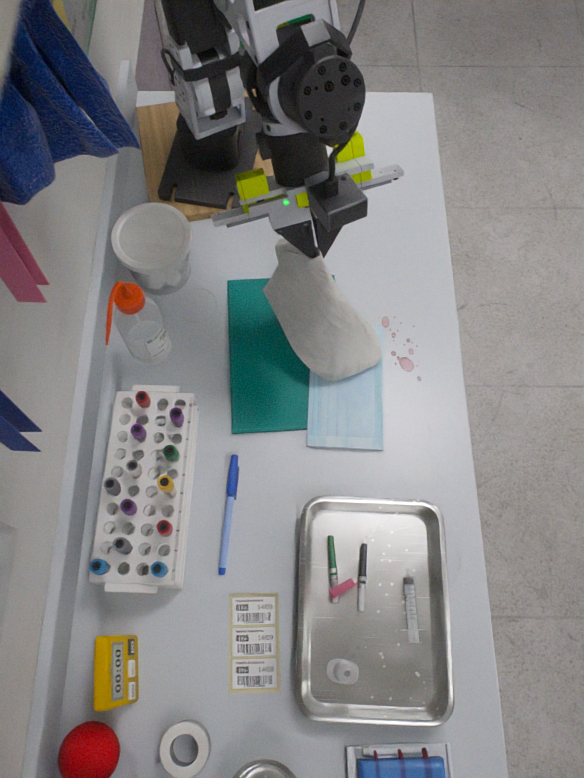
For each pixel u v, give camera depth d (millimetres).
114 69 954
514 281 1888
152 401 776
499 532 1609
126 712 699
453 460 807
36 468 660
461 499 788
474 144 2085
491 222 1968
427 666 716
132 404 810
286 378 845
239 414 826
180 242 829
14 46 424
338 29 533
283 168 623
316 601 742
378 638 727
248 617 735
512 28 2288
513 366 1783
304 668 700
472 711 699
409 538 769
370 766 654
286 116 557
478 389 1757
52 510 707
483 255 1922
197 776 676
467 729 693
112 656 661
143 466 745
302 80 498
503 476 1664
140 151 996
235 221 659
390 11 2321
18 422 515
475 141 2090
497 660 1496
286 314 797
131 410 771
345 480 797
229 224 667
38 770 632
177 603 742
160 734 691
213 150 915
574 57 2234
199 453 811
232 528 775
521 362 1788
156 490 768
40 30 477
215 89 805
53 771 673
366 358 817
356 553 763
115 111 539
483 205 1992
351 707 698
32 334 647
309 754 684
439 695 698
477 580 752
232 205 924
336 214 572
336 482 796
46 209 683
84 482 773
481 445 1696
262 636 727
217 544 767
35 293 528
